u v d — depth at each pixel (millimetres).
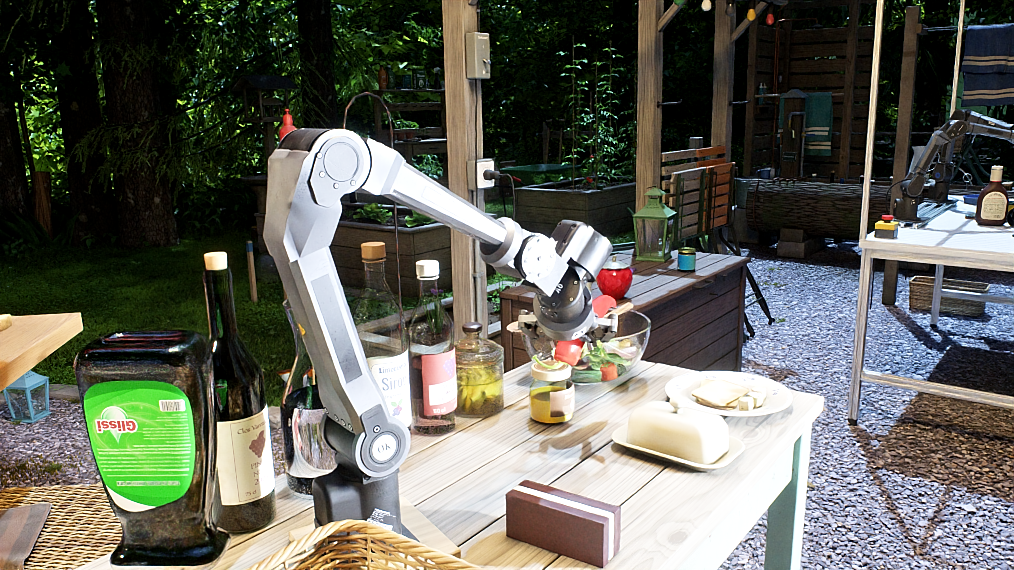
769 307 4681
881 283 5283
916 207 3087
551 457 1039
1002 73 4192
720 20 4201
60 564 1443
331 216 695
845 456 2708
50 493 1713
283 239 683
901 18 17634
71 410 3257
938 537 2194
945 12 10521
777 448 1060
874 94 2691
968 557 2078
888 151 18497
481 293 2724
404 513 880
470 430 1132
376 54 12719
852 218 5847
